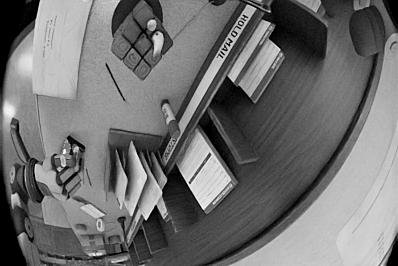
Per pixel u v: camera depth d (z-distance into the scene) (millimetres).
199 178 419
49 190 85
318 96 243
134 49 131
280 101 314
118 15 162
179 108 397
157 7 195
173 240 562
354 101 169
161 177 409
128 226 728
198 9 249
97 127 267
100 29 161
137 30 119
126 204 416
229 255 338
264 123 342
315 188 207
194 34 284
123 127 320
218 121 308
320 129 238
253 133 361
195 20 263
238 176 380
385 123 85
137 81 275
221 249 386
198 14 257
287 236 268
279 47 318
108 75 222
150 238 548
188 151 437
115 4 153
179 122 390
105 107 256
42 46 70
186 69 333
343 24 168
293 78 291
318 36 193
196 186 427
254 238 311
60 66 128
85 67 177
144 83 289
